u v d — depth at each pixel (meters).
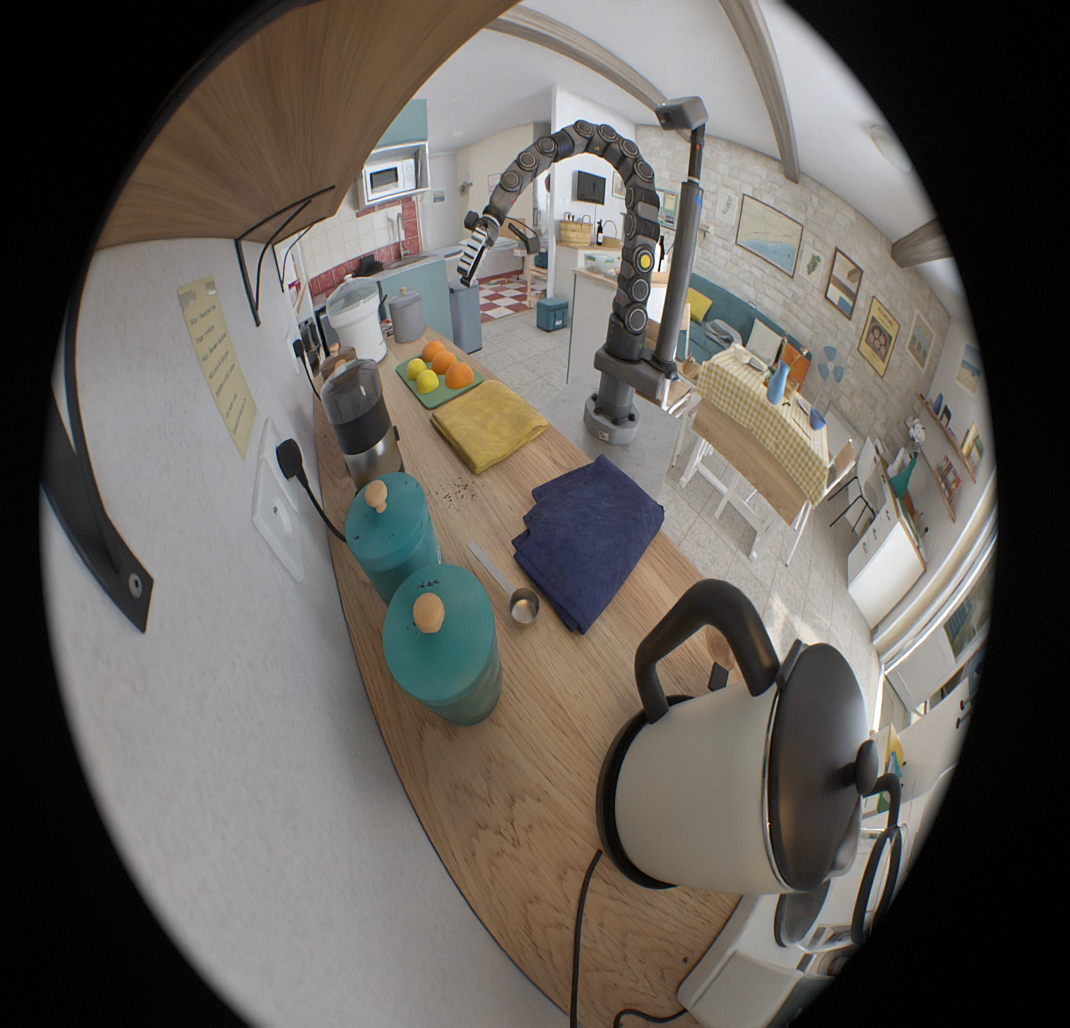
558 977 0.108
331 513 0.431
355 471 0.386
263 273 0.311
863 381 1.221
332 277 1.890
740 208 1.743
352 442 0.354
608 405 0.694
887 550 0.736
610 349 0.612
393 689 0.286
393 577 0.255
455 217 5.281
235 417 0.165
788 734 0.068
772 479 1.102
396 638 0.192
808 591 1.220
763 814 0.058
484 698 0.224
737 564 1.388
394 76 0.058
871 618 0.904
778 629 1.127
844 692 0.064
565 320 3.138
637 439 0.742
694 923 0.116
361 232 1.832
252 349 0.234
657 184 2.440
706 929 0.105
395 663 0.182
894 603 0.661
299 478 0.283
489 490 0.454
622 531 0.363
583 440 0.734
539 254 3.193
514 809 0.222
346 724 0.195
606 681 0.294
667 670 0.294
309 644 0.198
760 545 1.331
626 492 0.400
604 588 0.331
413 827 0.192
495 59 1.015
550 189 2.343
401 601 0.208
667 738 0.171
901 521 0.582
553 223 2.577
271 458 0.225
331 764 0.138
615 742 0.241
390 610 0.205
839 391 1.582
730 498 1.445
